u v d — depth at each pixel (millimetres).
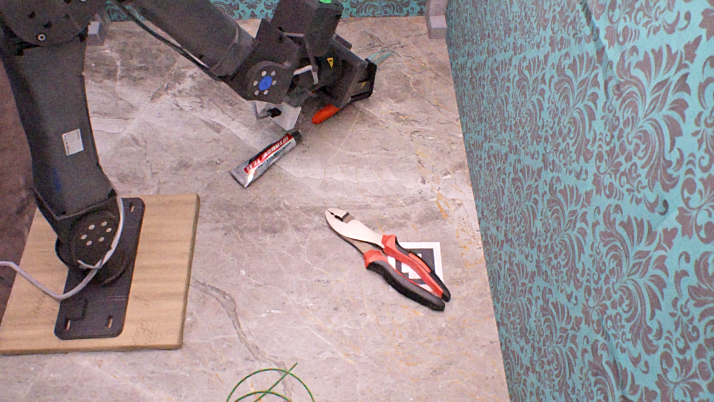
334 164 790
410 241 727
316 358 645
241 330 661
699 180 284
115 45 911
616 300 374
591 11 398
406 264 707
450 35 886
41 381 628
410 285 672
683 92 295
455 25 847
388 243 700
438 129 826
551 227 485
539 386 526
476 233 734
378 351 650
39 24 390
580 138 422
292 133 797
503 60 610
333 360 644
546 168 493
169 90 861
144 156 794
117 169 782
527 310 554
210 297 683
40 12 385
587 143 410
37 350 632
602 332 395
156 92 858
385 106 849
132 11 924
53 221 566
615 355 377
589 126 406
